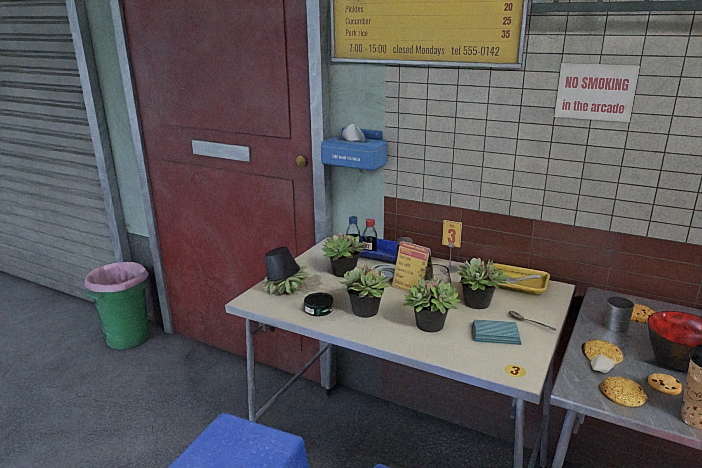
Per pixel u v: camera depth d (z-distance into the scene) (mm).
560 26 1503
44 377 2451
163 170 2403
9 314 2975
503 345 1388
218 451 1411
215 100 2126
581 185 1620
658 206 1540
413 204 1912
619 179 1565
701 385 1066
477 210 1805
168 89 2224
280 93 1970
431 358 1337
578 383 1243
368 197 1991
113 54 2363
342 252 1720
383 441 2069
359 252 1752
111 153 2588
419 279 1631
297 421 2174
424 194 1878
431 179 1846
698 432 1095
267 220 2210
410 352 1362
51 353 2626
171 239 2546
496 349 1371
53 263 3134
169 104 2250
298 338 2358
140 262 2777
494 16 1571
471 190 1791
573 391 1217
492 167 1731
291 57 1904
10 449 2043
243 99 2059
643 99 1468
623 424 1144
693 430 1100
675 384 1220
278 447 1422
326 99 1912
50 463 1978
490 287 1538
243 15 1932
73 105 2589
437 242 1918
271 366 2517
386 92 1816
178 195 2412
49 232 3042
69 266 3065
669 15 1378
